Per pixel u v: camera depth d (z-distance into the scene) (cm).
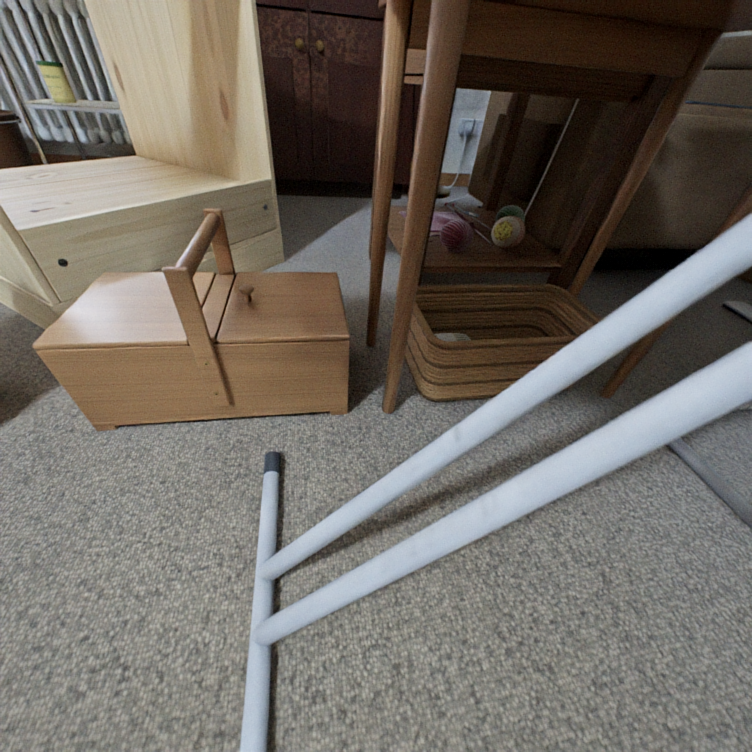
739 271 18.0
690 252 139.0
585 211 69.5
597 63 48.1
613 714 33.3
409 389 66.8
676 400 16.6
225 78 81.5
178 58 84.8
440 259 75.0
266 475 48.2
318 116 143.7
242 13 71.3
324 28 126.4
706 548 46.6
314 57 131.3
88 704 31.5
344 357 51.6
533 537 46.1
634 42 47.1
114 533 42.9
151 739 30.1
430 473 27.3
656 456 58.3
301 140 148.5
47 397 59.0
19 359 65.8
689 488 53.8
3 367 63.8
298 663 34.6
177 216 74.0
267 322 50.2
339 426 58.5
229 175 97.5
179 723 30.9
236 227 87.8
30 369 63.9
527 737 31.8
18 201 71.1
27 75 140.5
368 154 155.4
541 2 41.1
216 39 77.2
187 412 54.5
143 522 44.2
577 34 45.7
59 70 120.5
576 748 31.4
